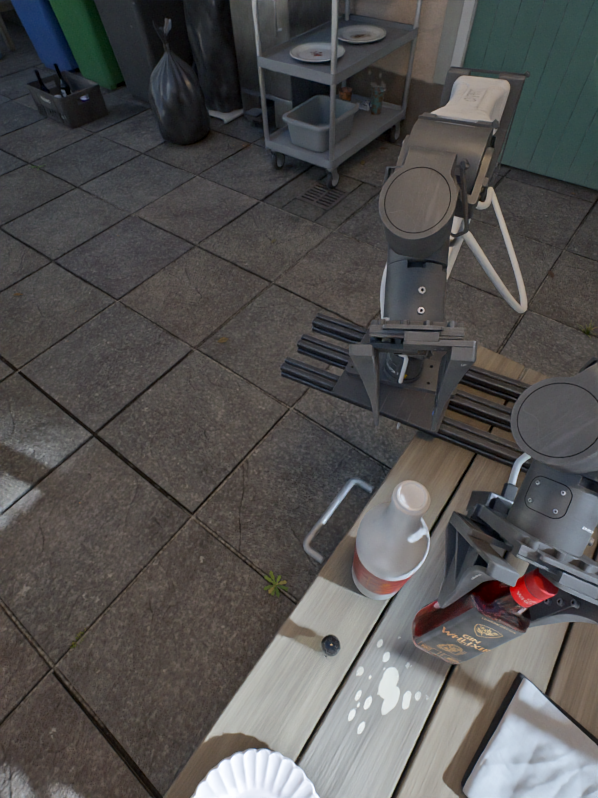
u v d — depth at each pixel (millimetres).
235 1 2233
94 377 1551
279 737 512
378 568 462
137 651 1043
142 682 1006
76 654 1043
